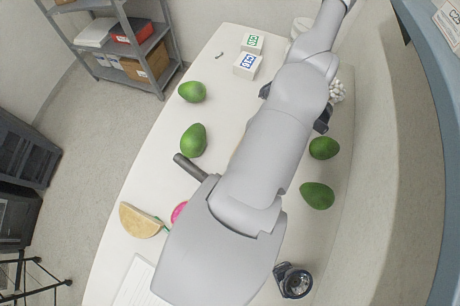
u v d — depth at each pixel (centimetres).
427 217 18.0
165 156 50.4
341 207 46.0
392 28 38.0
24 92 118.8
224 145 51.8
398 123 32.7
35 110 140.5
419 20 10.4
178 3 103.4
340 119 55.8
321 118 49.8
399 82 34.2
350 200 44.0
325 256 41.3
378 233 28.3
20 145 92.0
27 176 104.5
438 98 8.0
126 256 40.3
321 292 35.9
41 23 104.2
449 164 6.4
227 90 58.3
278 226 13.9
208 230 12.3
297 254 41.8
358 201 40.1
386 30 41.6
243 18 102.1
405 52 31.9
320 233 43.6
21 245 91.0
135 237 39.8
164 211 45.2
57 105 159.2
